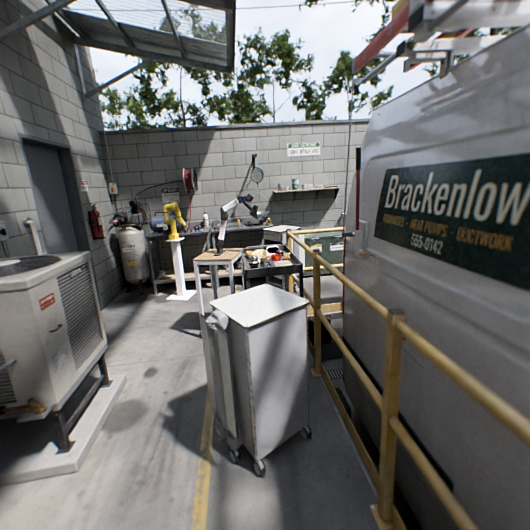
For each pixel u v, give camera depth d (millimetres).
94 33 3997
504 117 1069
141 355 2935
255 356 1488
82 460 1783
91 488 1635
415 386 1542
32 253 2833
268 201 5097
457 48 1434
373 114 2199
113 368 2744
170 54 4298
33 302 1561
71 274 1933
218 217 5053
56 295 1756
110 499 1569
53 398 1682
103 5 3216
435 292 1335
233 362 1633
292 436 1879
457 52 1473
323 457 1720
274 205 5122
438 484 959
